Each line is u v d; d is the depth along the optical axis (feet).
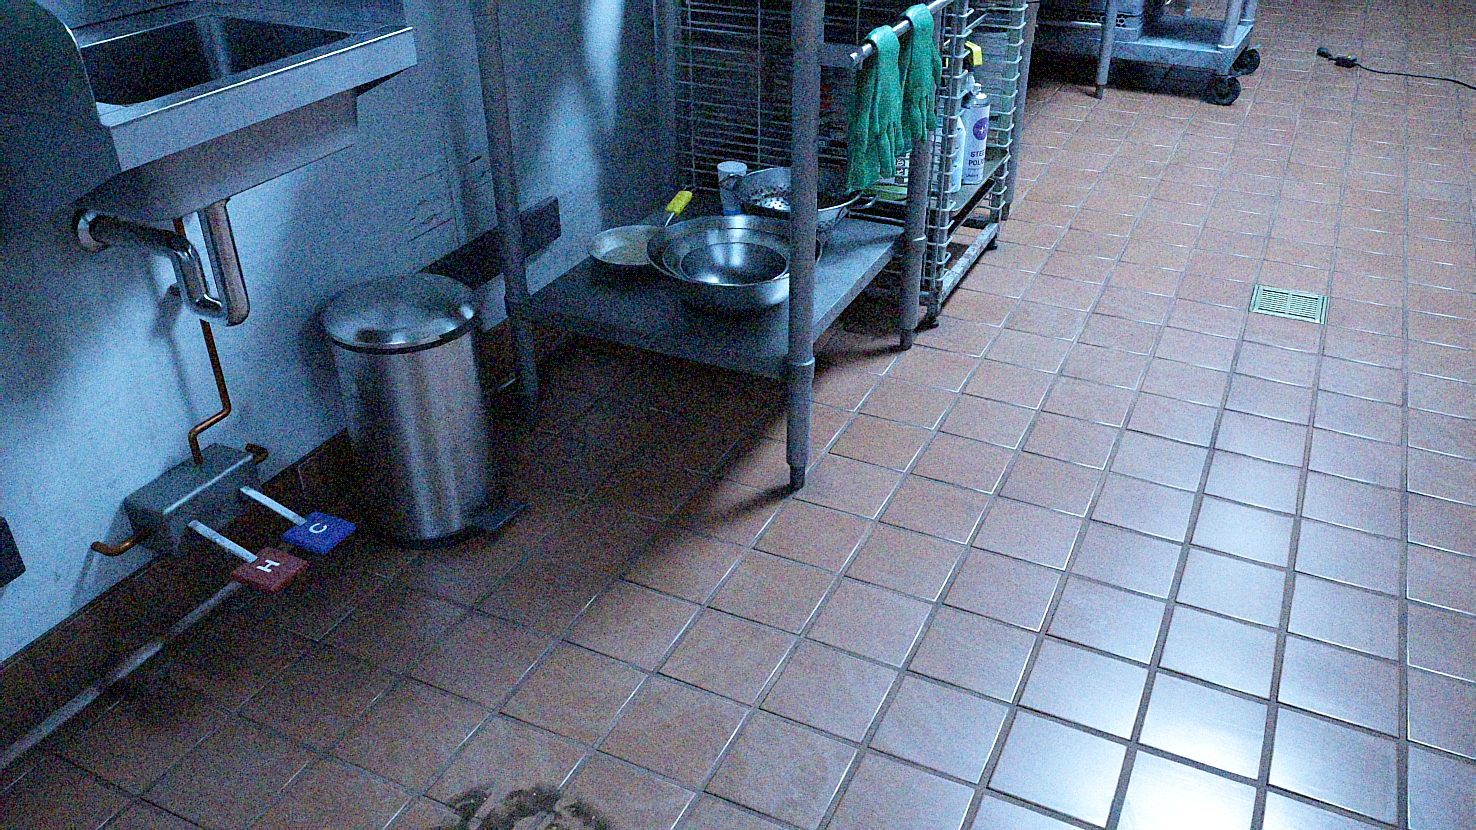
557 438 7.376
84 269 4.999
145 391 5.414
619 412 7.640
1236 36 13.760
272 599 6.050
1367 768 5.038
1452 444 7.232
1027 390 7.843
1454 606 5.939
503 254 6.998
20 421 4.889
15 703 5.118
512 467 7.097
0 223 4.056
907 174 8.509
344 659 5.669
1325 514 6.619
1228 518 6.594
